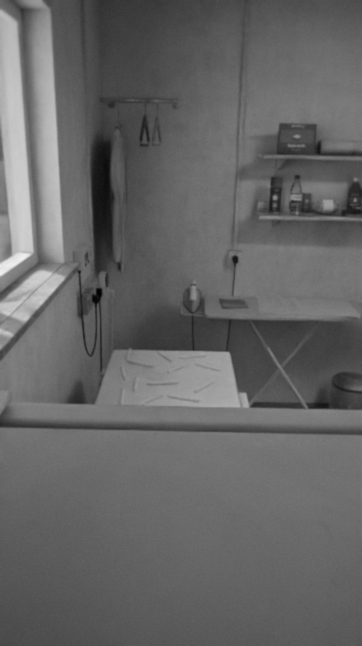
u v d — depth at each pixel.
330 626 0.301
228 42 2.729
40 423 0.527
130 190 2.982
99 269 2.859
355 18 2.686
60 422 0.528
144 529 0.375
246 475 0.439
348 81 2.784
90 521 0.382
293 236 3.059
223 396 1.866
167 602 0.315
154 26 2.708
